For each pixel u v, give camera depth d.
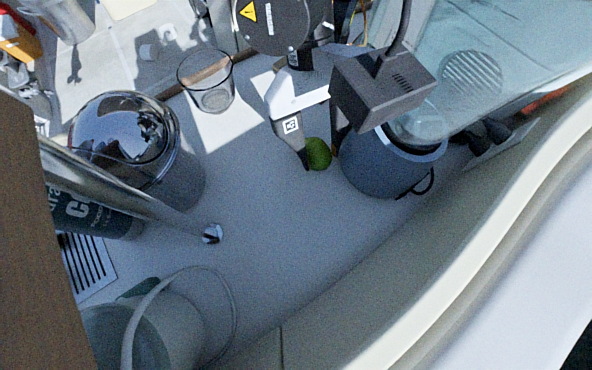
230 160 0.389
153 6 2.010
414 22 0.330
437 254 0.168
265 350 0.228
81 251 0.323
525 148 0.202
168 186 0.254
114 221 0.268
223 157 0.391
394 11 0.348
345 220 0.354
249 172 0.381
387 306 0.153
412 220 0.323
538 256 0.153
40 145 0.070
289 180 0.377
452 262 0.145
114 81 1.617
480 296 0.149
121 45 1.783
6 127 0.056
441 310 0.133
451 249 0.157
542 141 0.187
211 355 0.279
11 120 0.059
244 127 0.413
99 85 1.606
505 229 0.153
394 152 0.259
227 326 0.295
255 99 0.437
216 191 0.368
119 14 1.878
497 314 0.138
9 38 1.570
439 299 0.135
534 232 0.164
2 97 0.061
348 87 0.146
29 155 0.059
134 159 0.198
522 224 0.176
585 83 0.249
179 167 0.257
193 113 0.424
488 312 0.140
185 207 0.335
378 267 0.248
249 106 0.431
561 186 0.184
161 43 1.771
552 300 0.142
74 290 0.299
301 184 0.375
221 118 0.420
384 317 0.142
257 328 0.295
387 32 0.387
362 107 0.142
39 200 0.054
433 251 0.179
